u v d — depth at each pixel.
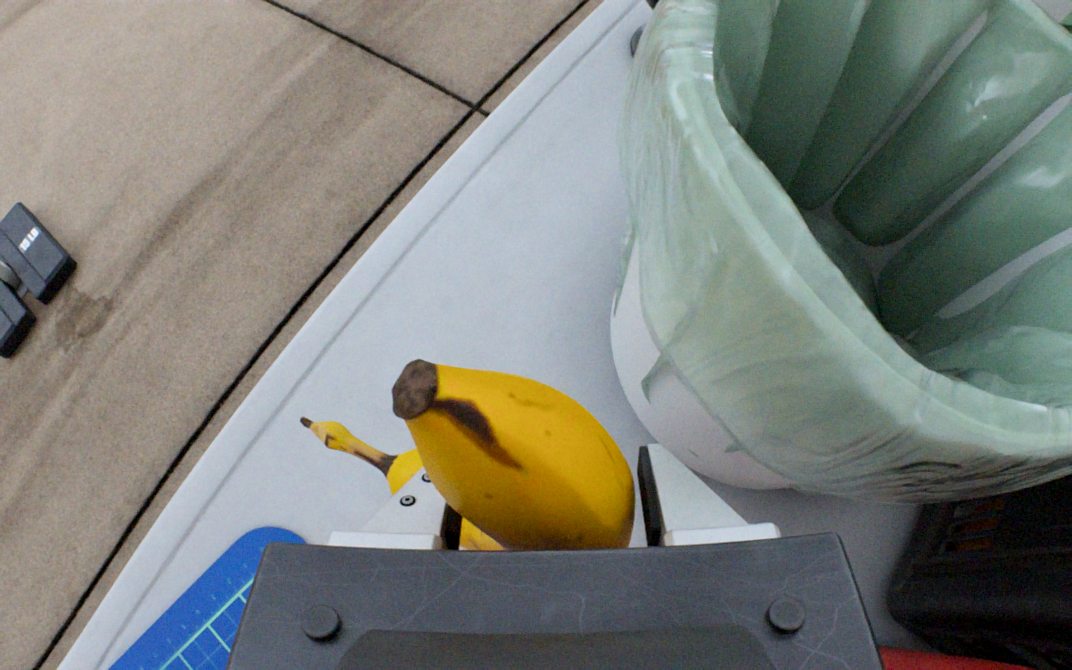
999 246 0.248
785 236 0.368
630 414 0.331
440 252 0.355
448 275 0.350
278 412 0.321
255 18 1.357
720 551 0.097
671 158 0.179
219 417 1.042
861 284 0.360
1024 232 0.231
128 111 1.252
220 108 1.260
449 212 0.364
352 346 0.334
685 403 0.252
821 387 0.157
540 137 0.385
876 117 0.280
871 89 0.267
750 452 0.240
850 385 0.146
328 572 0.096
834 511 0.319
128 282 1.114
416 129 1.260
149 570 0.285
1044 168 0.213
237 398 1.056
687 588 0.092
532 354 0.338
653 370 0.266
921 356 0.305
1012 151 0.227
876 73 0.258
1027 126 0.215
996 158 0.237
